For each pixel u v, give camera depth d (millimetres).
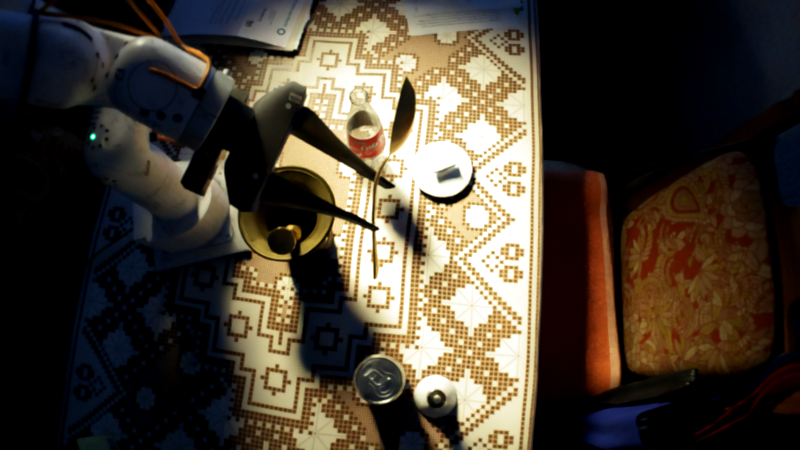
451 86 821
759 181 604
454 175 750
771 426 596
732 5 859
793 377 499
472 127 793
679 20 1119
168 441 644
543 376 861
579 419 831
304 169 632
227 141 411
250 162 418
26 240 651
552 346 871
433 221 744
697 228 702
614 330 871
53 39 307
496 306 701
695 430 640
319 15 880
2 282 605
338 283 718
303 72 838
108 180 495
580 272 905
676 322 727
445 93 815
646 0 1112
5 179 629
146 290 719
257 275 724
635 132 1427
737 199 617
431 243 733
